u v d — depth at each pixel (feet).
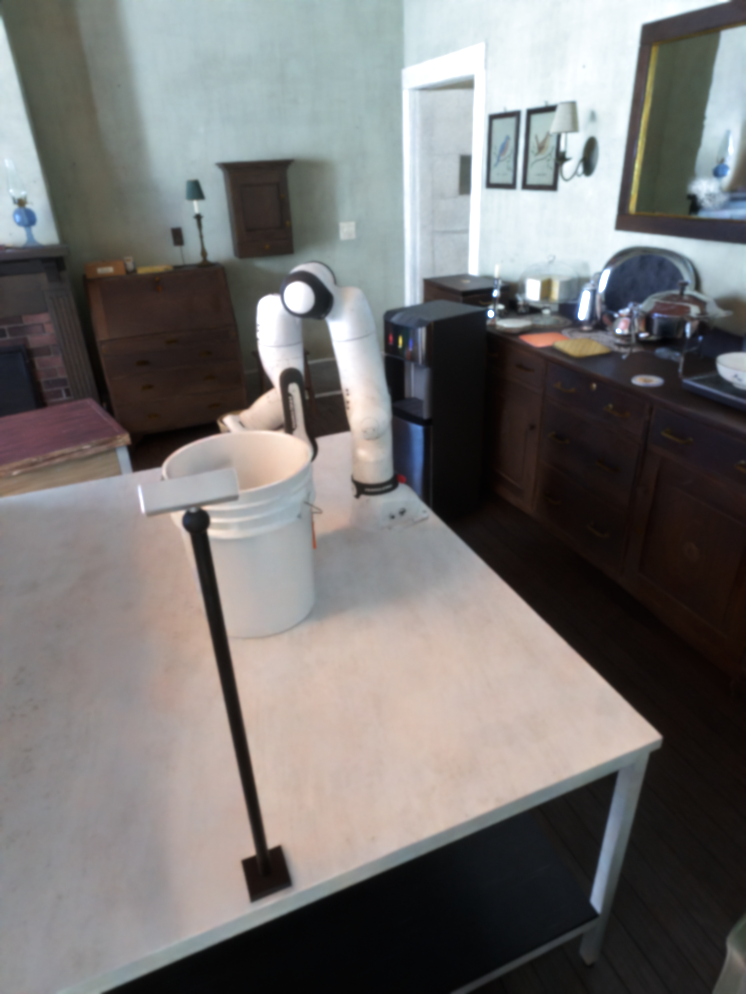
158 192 13.158
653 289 8.637
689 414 6.450
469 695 3.878
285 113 13.406
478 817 3.180
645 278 8.758
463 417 9.734
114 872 2.993
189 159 13.111
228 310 13.237
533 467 9.444
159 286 12.843
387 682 4.003
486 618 4.513
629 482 7.592
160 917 2.804
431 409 9.260
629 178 8.611
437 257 15.492
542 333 9.375
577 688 3.891
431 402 9.208
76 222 12.845
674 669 7.356
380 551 5.338
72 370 12.691
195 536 2.028
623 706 3.751
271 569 4.169
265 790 3.350
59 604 4.871
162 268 13.058
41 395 12.744
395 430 9.911
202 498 1.948
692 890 5.172
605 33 8.612
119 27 11.780
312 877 2.933
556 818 5.779
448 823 3.141
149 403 13.378
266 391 14.544
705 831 5.610
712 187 7.558
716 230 7.559
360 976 4.078
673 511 7.047
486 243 12.352
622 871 5.331
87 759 3.575
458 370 9.299
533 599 8.613
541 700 3.818
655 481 7.198
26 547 5.636
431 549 5.333
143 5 11.773
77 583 5.109
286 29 12.770
